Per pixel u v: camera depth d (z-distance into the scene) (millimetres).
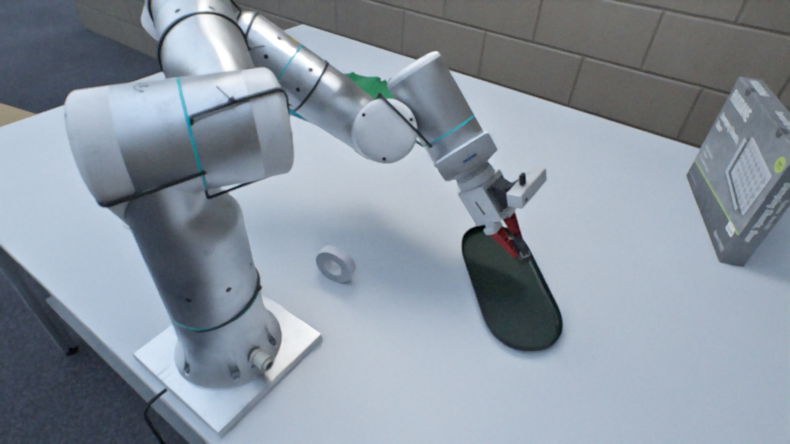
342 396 685
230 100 449
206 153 454
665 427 669
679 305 845
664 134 1692
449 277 874
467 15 1900
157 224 481
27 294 1396
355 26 2266
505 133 1295
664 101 1636
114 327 759
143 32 3456
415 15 2041
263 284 842
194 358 648
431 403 682
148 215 473
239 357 658
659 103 1648
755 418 685
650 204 1073
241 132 460
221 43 525
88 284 825
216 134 452
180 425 1202
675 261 932
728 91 1510
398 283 857
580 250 945
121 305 793
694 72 1538
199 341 618
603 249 950
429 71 703
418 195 1062
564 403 691
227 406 649
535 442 645
